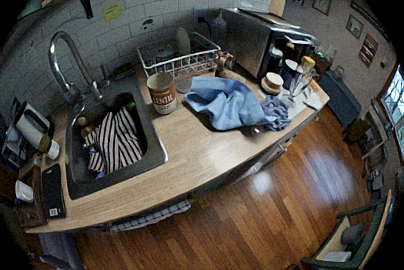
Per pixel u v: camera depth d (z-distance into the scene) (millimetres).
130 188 335
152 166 365
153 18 459
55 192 275
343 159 1265
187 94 454
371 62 634
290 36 378
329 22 1060
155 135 412
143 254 846
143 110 461
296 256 752
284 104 468
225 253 880
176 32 517
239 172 881
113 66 554
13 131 196
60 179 306
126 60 569
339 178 1135
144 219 467
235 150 396
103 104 498
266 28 352
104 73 438
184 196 701
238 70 585
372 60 589
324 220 904
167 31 546
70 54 364
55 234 598
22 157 282
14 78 161
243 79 437
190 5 468
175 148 397
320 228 864
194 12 505
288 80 493
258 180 1217
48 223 214
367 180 998
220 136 418
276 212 1047
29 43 143
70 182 318
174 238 955
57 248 500
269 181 1207
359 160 1219
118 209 302
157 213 483
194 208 1099
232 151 395
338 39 1113
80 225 255
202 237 966
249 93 407
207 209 1096
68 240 625
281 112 452
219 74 470
